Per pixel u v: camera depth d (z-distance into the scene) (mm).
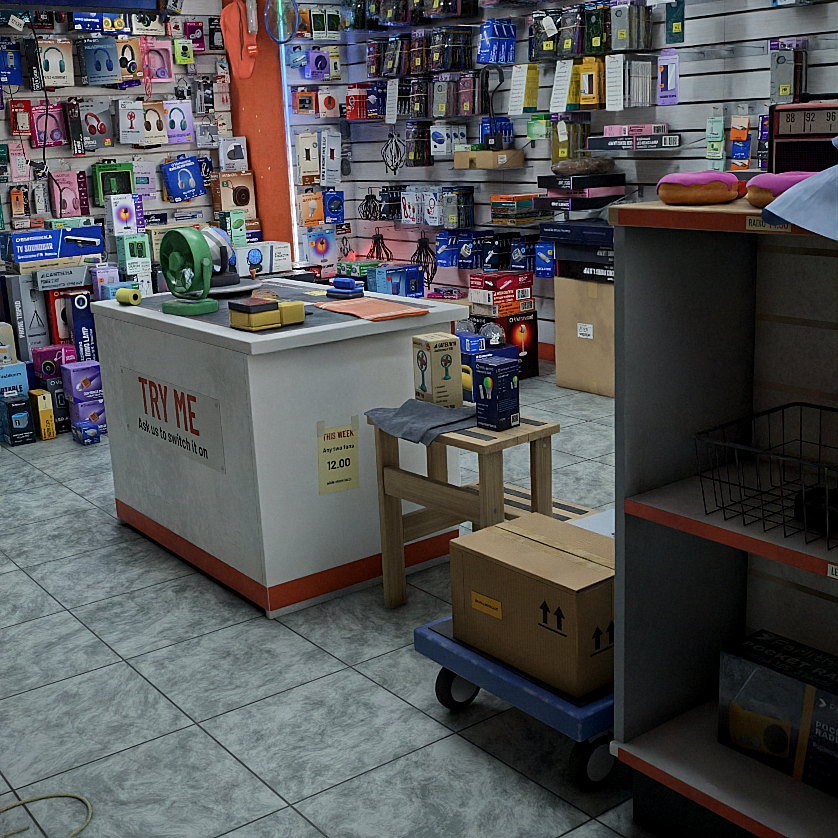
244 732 1974
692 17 4037
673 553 1611
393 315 2469
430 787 1782
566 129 4403
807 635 1660
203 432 2531
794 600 1668
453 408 2358
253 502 2393
